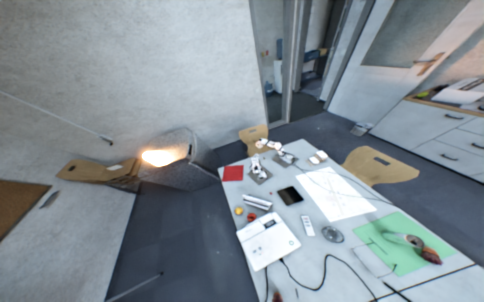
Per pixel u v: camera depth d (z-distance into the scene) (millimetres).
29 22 780
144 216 1814
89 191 1559
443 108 1084
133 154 1950
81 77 1055
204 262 1263
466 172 1168
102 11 823
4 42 812
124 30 915
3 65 886
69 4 769
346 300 519
